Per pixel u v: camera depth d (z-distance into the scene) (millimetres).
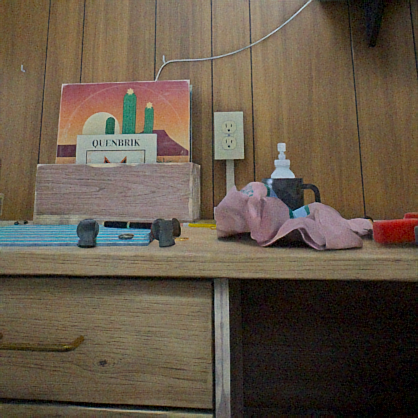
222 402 505
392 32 1064
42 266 546
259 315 952
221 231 652
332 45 1074
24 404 530
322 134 1032
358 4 1088
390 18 1071
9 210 1080
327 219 572
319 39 1081
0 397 533
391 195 986
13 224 925
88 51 1145
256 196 646
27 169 1097
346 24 1081
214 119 1033
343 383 907
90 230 585
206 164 1048
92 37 1152
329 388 908
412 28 1062
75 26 1165
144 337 528
